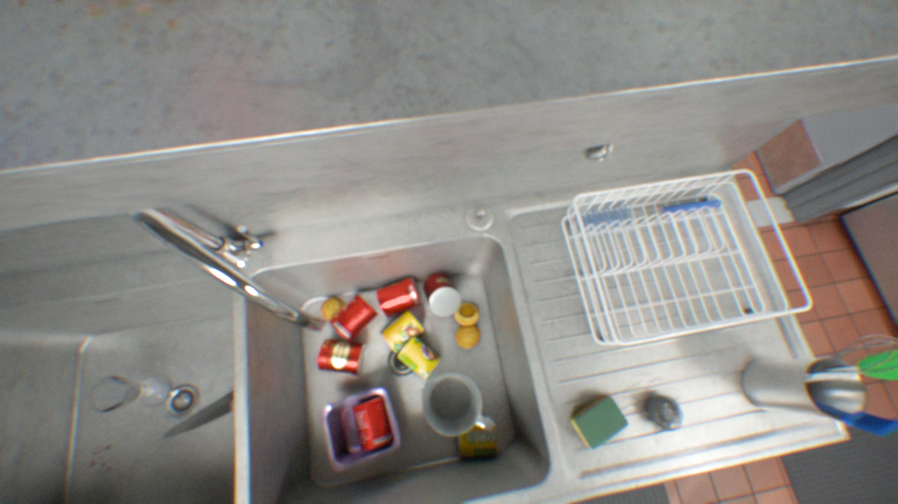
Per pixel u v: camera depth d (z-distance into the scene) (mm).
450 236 863
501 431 1025
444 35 140
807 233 1901
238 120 126
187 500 949
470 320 1059
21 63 130
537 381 777
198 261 431
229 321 1082
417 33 140
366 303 1025
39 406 917
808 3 153
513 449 973
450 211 881
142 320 1008
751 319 709
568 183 883
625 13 147
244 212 736
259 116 127
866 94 170
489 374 1067
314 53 136
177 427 993
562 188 905
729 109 161
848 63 145
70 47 132
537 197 901
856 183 1624
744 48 144
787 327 831
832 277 1836
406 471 976
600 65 139
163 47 134
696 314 836
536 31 143
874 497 1553
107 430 988
